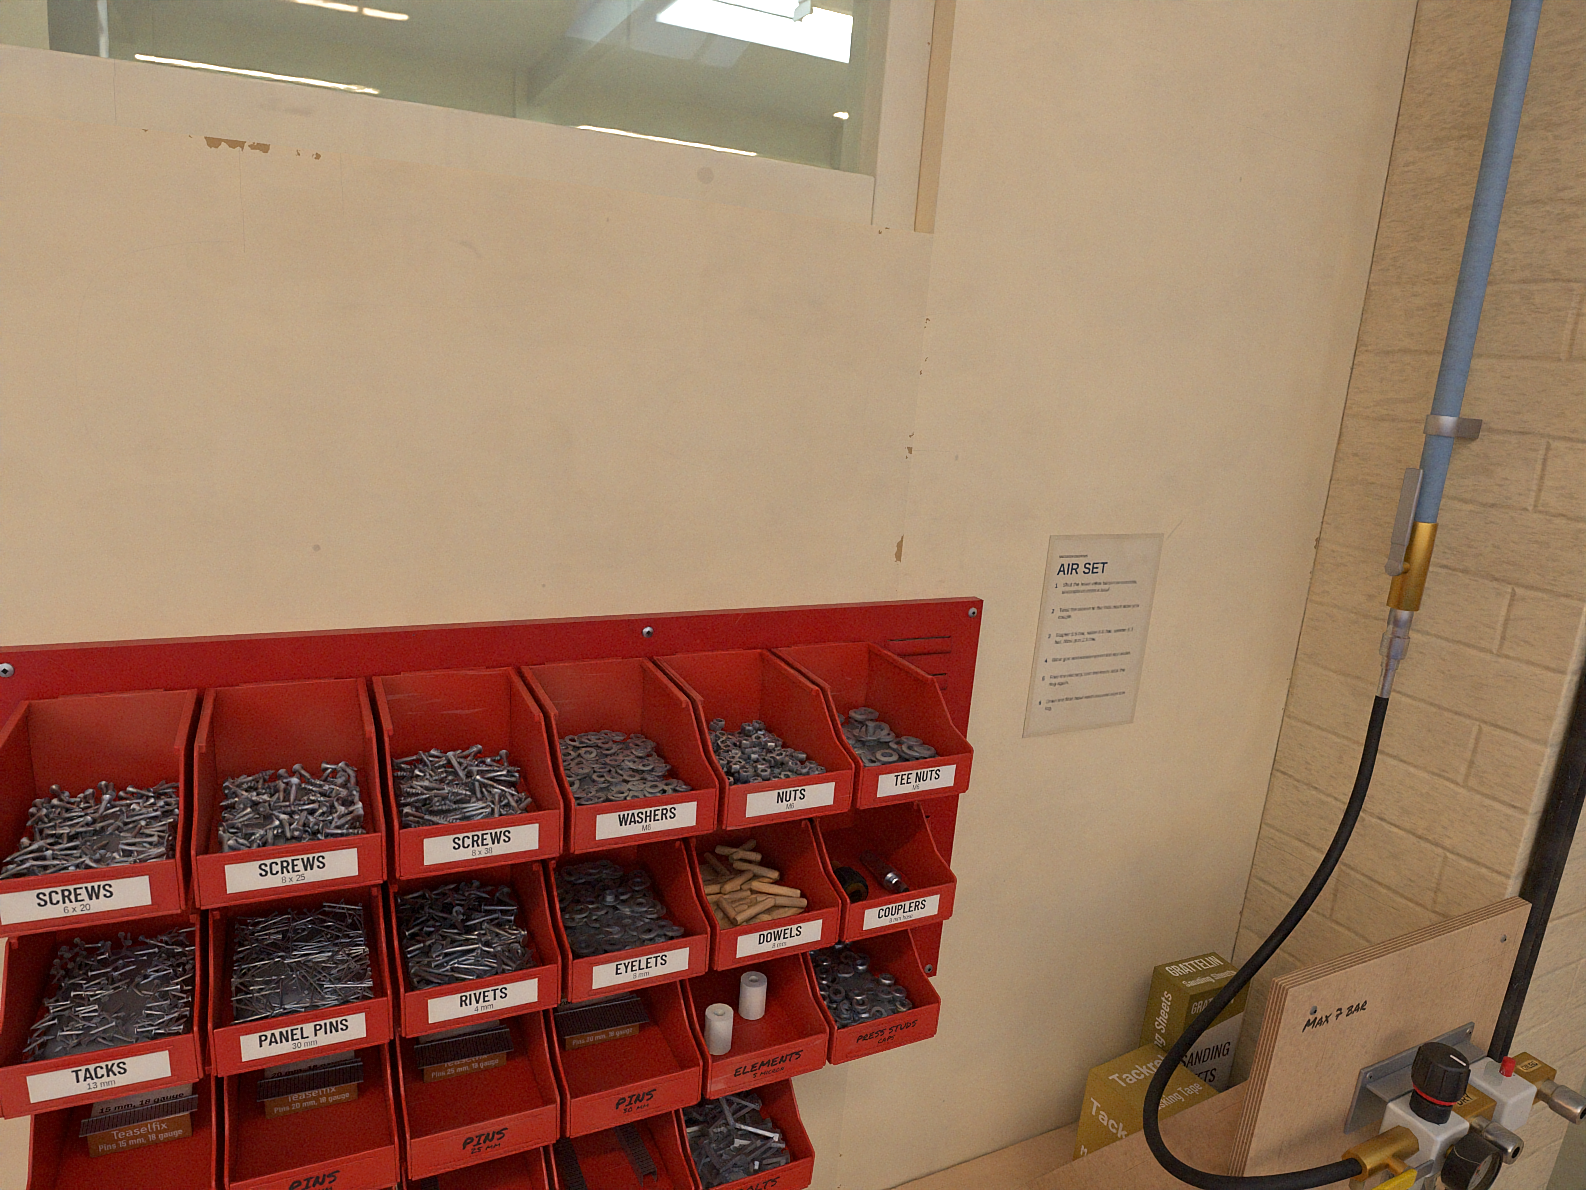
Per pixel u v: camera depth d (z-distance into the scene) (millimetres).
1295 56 995
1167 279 991
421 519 735
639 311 768
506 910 755
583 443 774
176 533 666
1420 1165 816
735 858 844
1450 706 1060
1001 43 846
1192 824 1223
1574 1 916
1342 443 1161
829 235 821
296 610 712
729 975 900
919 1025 831
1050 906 1145
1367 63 1041
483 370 728
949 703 982
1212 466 1084
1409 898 1108
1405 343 1087
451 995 635
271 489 685
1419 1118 851
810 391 849
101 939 684
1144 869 1204
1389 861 1128
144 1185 628
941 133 846
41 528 630
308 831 617
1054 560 1015
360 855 587
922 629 944
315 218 656
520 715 741
